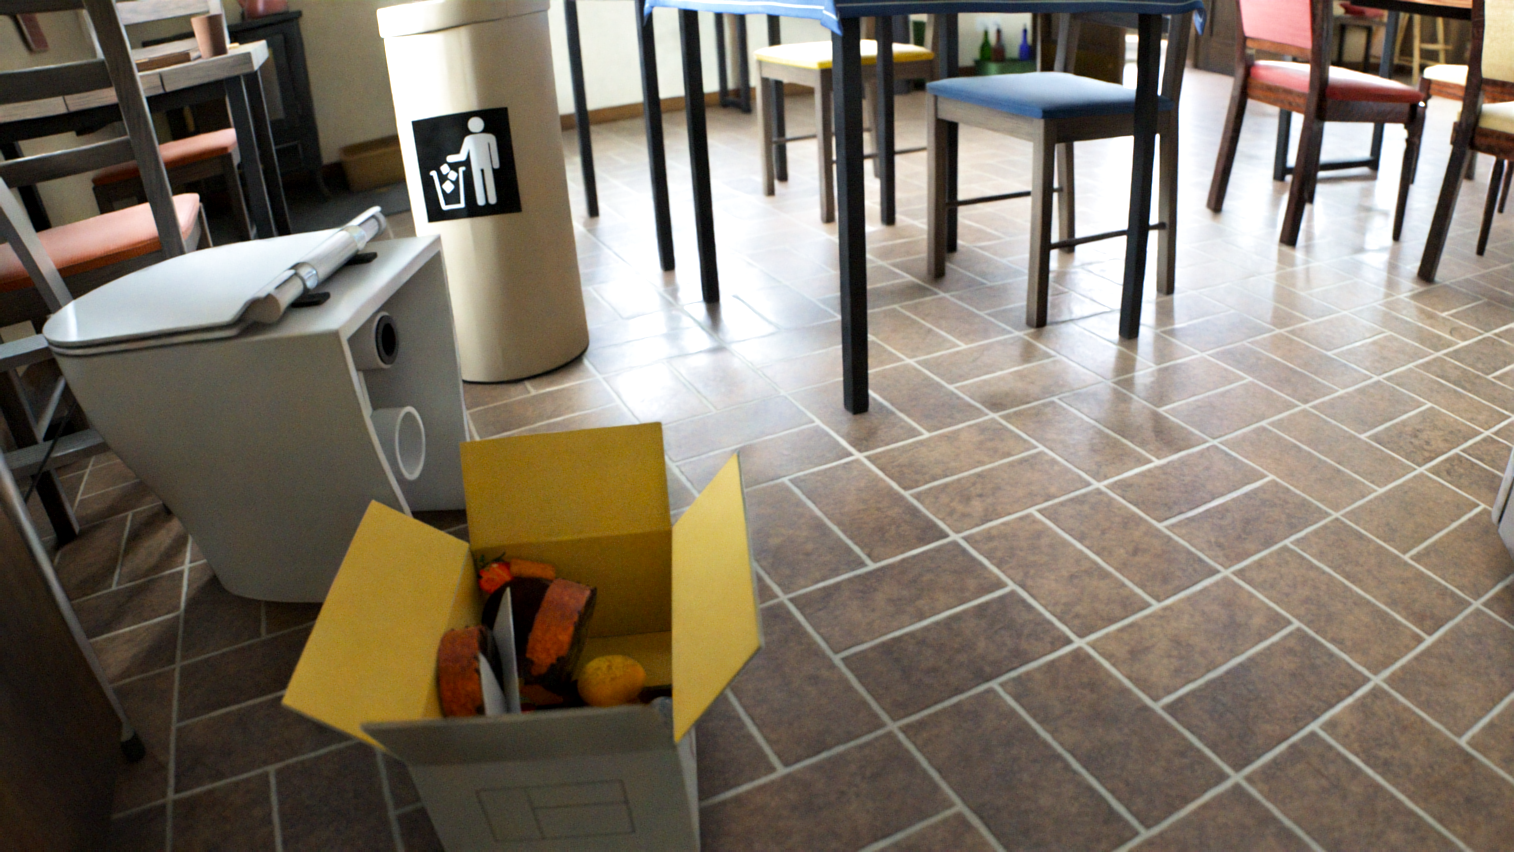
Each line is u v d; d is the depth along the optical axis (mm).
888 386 1771
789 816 948
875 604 1235
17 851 622
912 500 1439
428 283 1329
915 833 922
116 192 2174
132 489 1587
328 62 3663
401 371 1381
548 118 1702
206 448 1094
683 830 883
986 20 5053
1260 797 919
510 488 1099
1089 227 2608
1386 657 1078
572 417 1723
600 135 4119
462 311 1789
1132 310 1888
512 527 1102
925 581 1271
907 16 4496
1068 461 1517
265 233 1814
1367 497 1387
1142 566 1273
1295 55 2308
